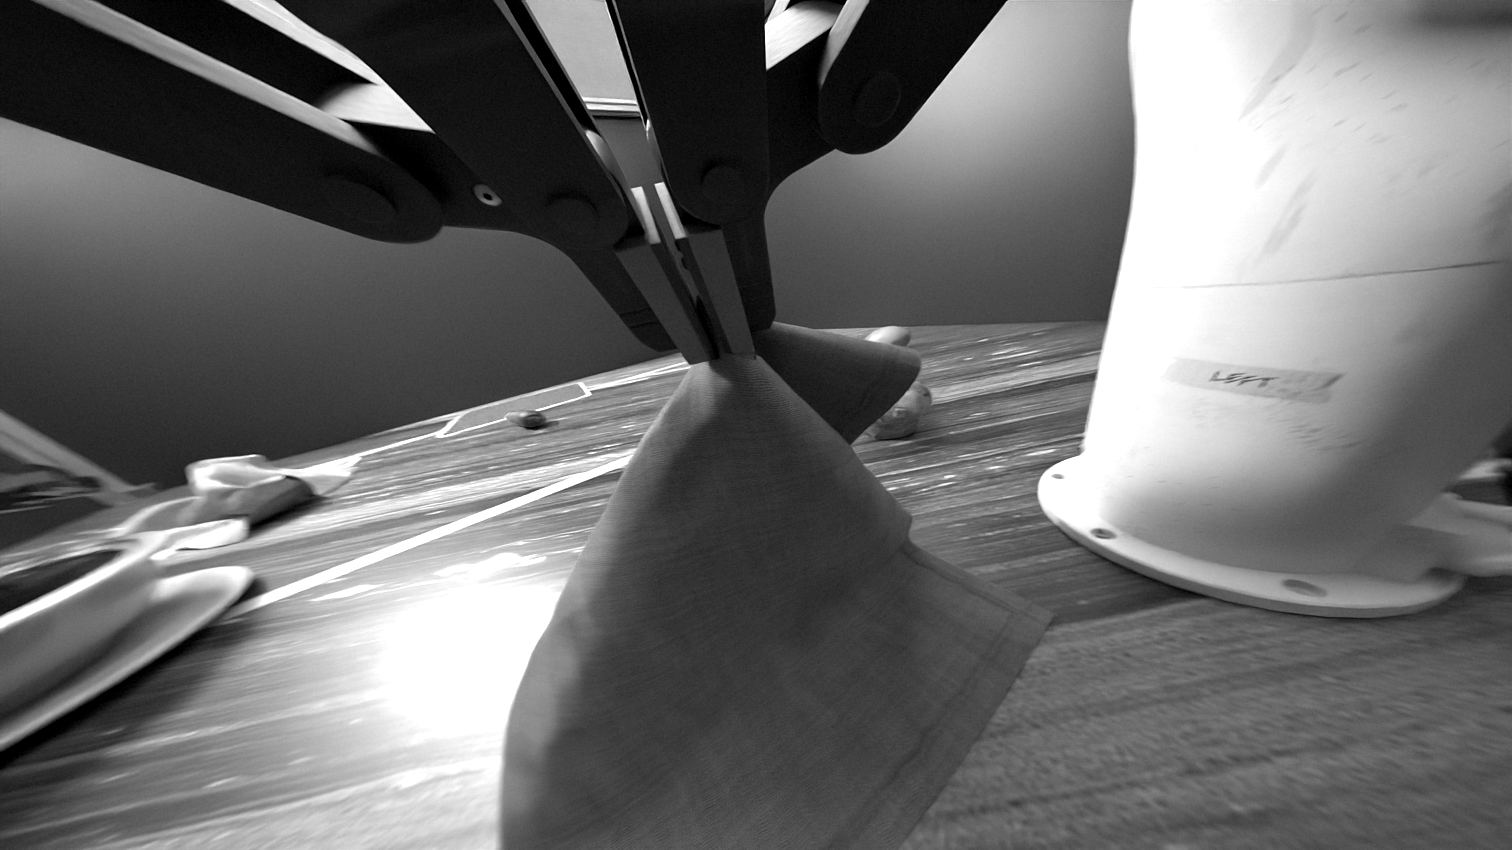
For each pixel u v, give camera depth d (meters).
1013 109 0.506
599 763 0.102
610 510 0.096
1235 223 0.099
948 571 0.178
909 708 0.127
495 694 0.164
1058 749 0.110
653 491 0.090
